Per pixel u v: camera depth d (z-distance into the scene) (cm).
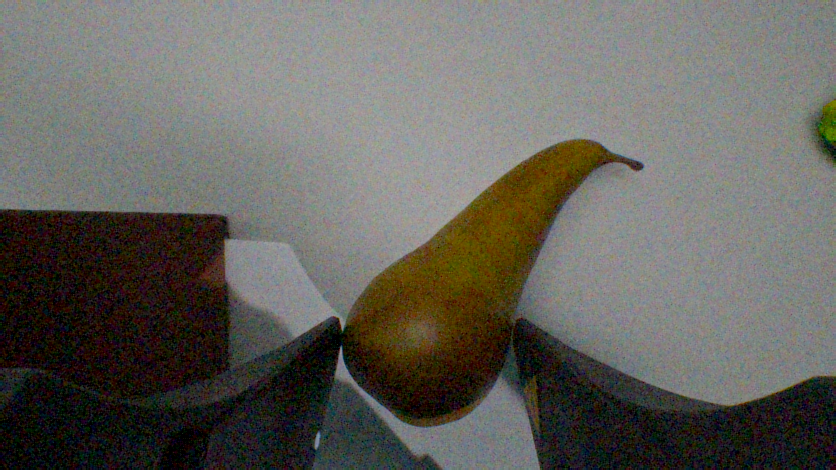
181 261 16.8
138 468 5.2
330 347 13.6
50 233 12.9
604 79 18.2
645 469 6.6
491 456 19.0
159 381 16.0
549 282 18.6
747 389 18.4
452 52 18.5
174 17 18.9
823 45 17.8
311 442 12.1
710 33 18.0
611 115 18.3
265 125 18.9
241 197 19.1
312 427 12.1
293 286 19.1
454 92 18.5
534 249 15.6
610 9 18.1
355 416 19.2
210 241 18.0
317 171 18.9
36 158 19.4
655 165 18.2
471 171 18.6
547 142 18.4
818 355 18.2
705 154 18.1
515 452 18.9
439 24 18.4
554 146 16.5
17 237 12.1
